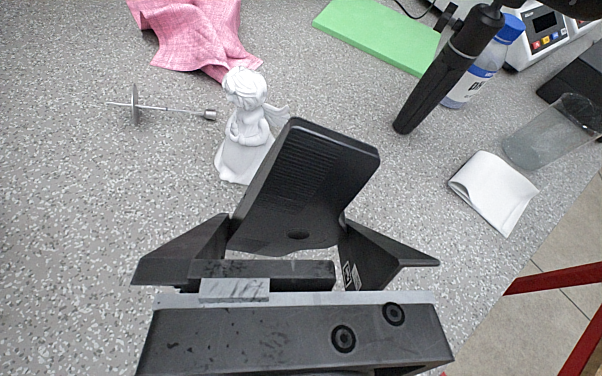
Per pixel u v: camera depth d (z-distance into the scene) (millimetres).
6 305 210
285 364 78
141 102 329
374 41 483
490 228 344
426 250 310
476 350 1159
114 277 234
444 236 324
